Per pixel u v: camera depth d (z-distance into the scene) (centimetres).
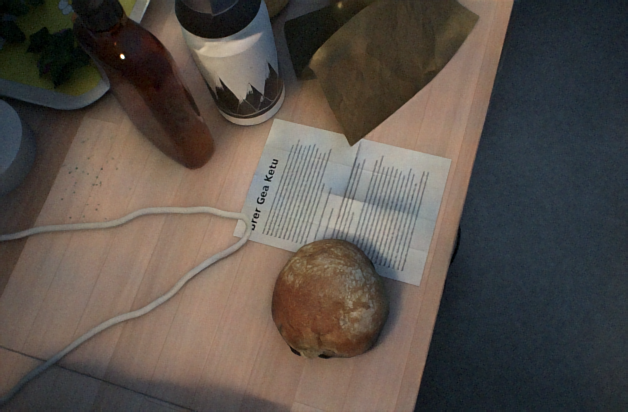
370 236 62.0
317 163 65.1
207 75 59.4
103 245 64.4
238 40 54.7
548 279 146.9
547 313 144.4
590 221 150.6
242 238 62.5
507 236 151.3
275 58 61.1
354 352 56.2
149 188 66.1
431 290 59.7
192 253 63.2
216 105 66.4
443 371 142.3
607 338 141.3
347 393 57.3
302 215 63.4
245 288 61.5
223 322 60.6
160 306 61.7
